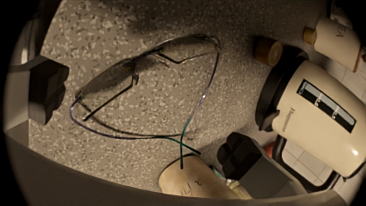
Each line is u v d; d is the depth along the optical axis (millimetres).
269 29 179
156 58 124
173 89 151
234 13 138
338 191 313
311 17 233
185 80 153
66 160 120
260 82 232
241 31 156
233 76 188
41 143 96
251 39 171
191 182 185
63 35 74
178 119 176
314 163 404
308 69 206
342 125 156
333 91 174
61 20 67
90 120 118
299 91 205
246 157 67
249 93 229
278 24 184
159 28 111
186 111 176
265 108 245
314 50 324
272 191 63
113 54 103
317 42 283
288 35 213
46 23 538
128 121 141
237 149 73
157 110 153
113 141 142
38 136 92
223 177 337
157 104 150
